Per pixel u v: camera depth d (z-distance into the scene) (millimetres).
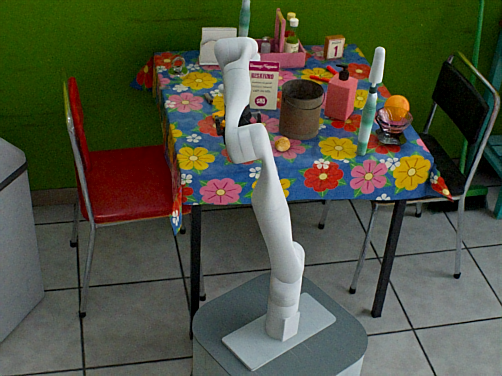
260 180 2065
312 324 2449
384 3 3096
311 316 2477
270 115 2596
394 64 3279
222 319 2458
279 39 2922
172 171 2485
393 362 2742
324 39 3139
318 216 3384
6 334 2701
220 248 3180
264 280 2613
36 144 3151
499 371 2730
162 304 2907
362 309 2946
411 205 3486
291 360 2339
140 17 2919
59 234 3188
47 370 2620
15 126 3081
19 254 2637
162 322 2834
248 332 2407
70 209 3323
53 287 2941
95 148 3221
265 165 2013
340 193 2451
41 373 2608
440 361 2756
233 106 2052
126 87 3083
